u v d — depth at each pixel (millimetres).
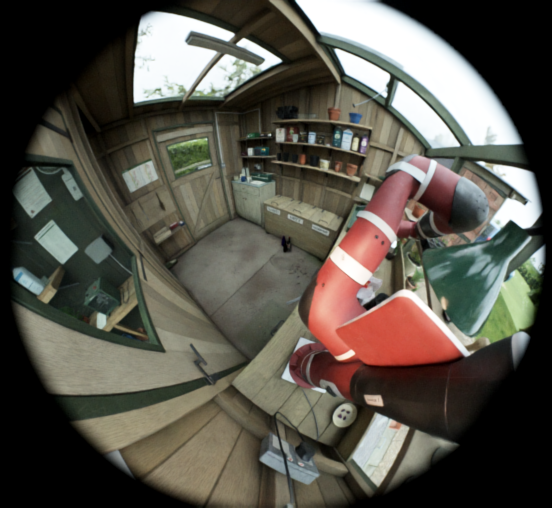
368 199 1335
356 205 1436
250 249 2085
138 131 611
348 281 223
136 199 1019
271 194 2178
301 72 552
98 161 414
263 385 348
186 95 588
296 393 320
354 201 1489
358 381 107
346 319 211
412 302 62
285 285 1641
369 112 675
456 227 105
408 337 63
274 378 371
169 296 647
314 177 1650
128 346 127
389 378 68
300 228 1776
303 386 330
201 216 2042
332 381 164
